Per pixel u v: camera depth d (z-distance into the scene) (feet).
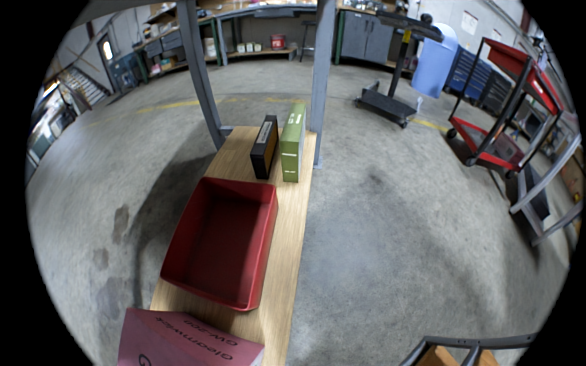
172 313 0.649
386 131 3.356
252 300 0.750
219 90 4.726
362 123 3.483
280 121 3.385
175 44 5.866
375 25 5.046
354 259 1.722
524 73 0.772
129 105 5.231
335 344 1.130
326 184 2.382
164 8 4.629
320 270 1.645
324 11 1.014
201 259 1.073
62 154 3.117
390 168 2.638
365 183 2.416
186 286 0.831
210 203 1.385
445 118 4.376
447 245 1.748
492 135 1.898
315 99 1.764
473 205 2.161
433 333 1.042
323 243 1.843
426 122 3.911
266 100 4.057
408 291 1.436
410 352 0.956
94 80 7.458
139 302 1.079
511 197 2.269
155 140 3.052
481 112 6.449
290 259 1.148
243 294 0.951
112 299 0.930
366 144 3.007
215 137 2.357
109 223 1.635
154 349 0.283
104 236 1.466
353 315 1.325
